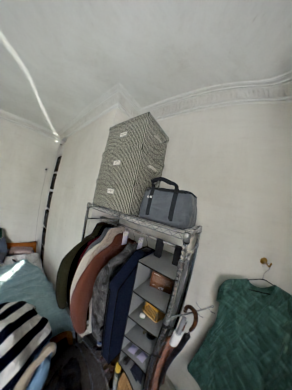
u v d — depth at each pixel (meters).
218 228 0.794
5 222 1.648
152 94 1.038
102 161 1.041
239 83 0.684
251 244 0.659
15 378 0.350
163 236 1.029
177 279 0.474
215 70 0.659
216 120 0.908
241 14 0.376
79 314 0.615
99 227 1.019
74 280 0.724
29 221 2.029
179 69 0.735
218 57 0.545
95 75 0.872
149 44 0.563
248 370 0.437
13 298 0.815
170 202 0.629
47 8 0.445
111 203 0.872
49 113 1.478
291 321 0.398
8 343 0.363
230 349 0.494
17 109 1.272
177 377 0.669
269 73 0.514
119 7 0.400
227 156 0.828
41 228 2.217
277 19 0.383
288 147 0.581
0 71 0.738
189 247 0.887
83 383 0.700
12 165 1.679
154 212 0.665
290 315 0.401
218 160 0.863
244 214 0.714
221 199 0.813
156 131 0.915
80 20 0.447
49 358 0.436
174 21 0.411
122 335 0.601
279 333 0.405
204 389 0.518
